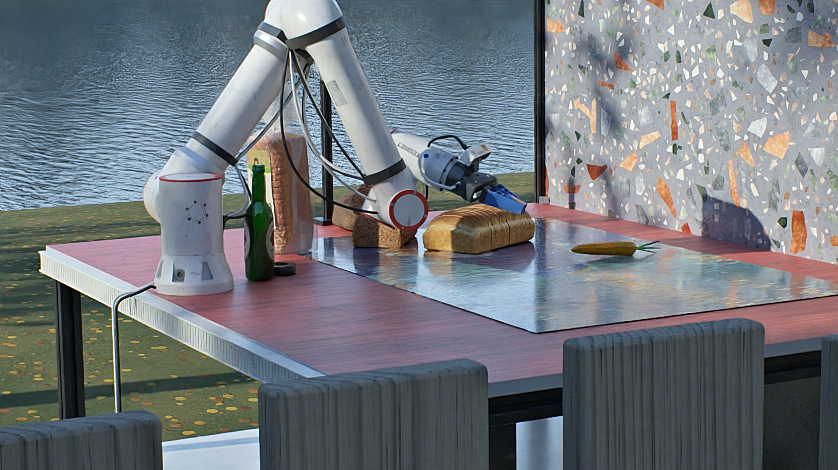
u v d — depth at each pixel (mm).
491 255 3724
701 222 3956
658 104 4060
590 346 697
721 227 3894
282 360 2801
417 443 667
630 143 4170
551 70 4442
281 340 2933
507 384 2638
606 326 3010
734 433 732
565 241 3893
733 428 732
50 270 3824
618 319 3055
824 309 3130
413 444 666
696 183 3960
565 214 4315
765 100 3729
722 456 731
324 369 2722
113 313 3369
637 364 707
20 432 602
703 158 3930
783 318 3057
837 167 3551
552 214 4318
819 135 3590
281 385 647
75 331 3943
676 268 3542
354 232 3846
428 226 3805
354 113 3420
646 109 4103
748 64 3768
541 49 4461
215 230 3356
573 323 3026
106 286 3497
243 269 3608
